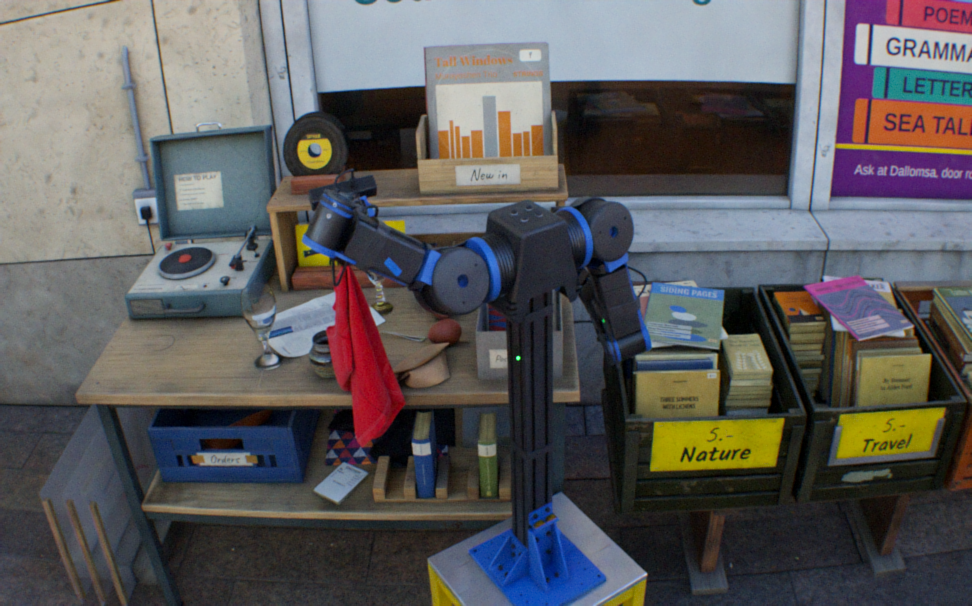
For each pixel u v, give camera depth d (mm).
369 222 1280
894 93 2656
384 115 3948
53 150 2681
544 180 2093
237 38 2480
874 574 2221
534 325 1482
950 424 1837
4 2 2423
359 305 1725
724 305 2361
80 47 2501
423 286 1361
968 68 2576
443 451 2245
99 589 2267
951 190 2808
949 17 2497
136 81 2555
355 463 2227
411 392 1853
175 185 2396
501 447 2251
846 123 2730
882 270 2710
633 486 1957
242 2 2466
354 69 2765
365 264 1291
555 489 1994
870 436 1859
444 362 1908
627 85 4166
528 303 1454
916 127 2707
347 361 1743
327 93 4345
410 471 2123
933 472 1911
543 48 2091
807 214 2822
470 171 2093
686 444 1897
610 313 1532
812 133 2712
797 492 1956
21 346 3091
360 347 1722
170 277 2192
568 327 2034
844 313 2091
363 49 2730
